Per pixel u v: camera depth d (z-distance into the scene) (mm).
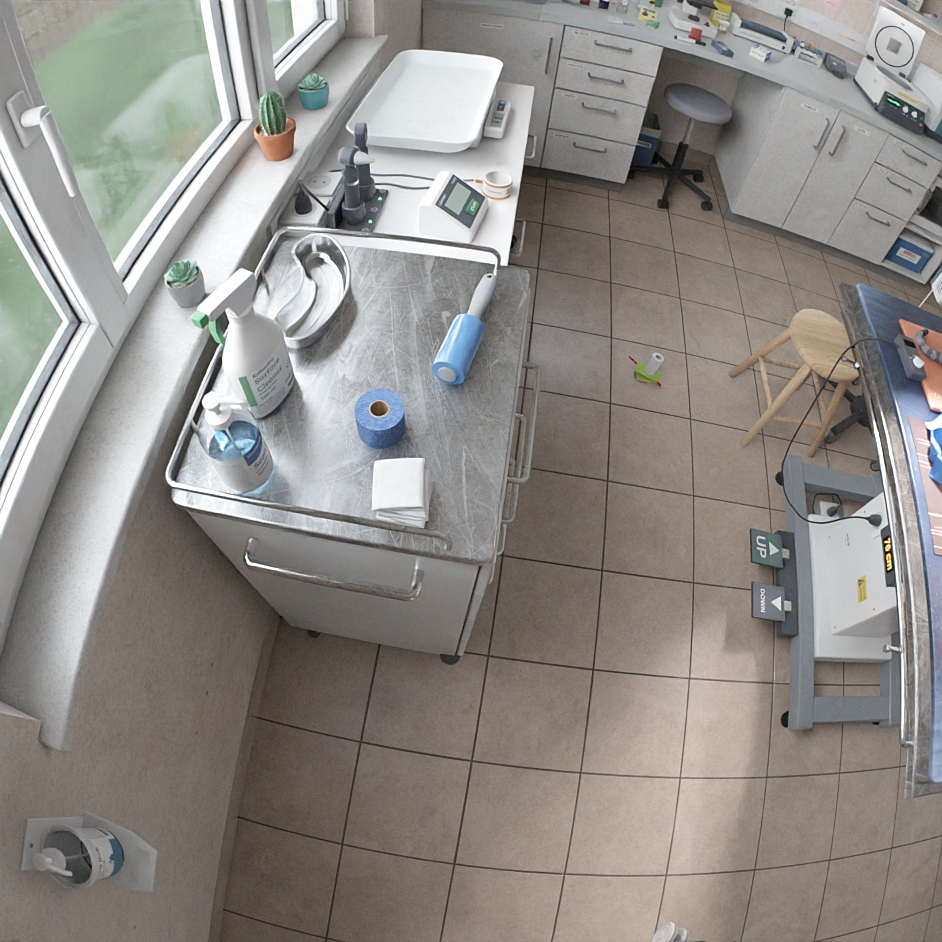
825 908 1223
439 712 1527
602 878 1319
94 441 746
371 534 779
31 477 623
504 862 1340
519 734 1508
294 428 845
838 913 1208
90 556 671
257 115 1064
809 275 2444
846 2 1647
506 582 1705
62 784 598
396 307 957
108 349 757
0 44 346
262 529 834
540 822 1395
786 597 1603
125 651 791
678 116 2582
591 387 2031
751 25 1847
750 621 1674
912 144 1737
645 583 1720
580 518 1806
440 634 1263
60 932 515
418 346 922
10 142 433
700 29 1733
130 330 839
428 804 1408
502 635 1633
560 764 1472
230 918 1201
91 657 636
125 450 743
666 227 2484
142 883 602
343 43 1357
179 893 961
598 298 2230
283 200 1100
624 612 1677
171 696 963
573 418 1968
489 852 1352
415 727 1504
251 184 1013
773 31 1861
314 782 1415
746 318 2254
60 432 675
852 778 1428
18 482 603
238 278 663
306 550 884
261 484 787
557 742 1500
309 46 1149
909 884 1219
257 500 742
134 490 720
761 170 2185
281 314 896
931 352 1185
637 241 2415
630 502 1839
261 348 745
